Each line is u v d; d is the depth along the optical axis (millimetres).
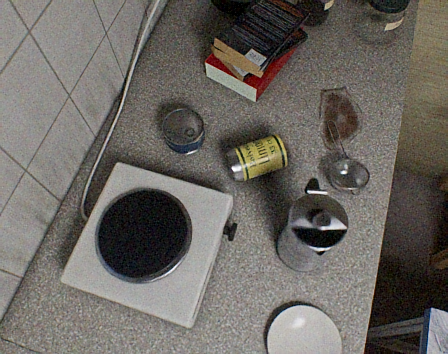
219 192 692
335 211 561
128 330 658
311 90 853
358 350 634
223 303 672
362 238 712
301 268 662
